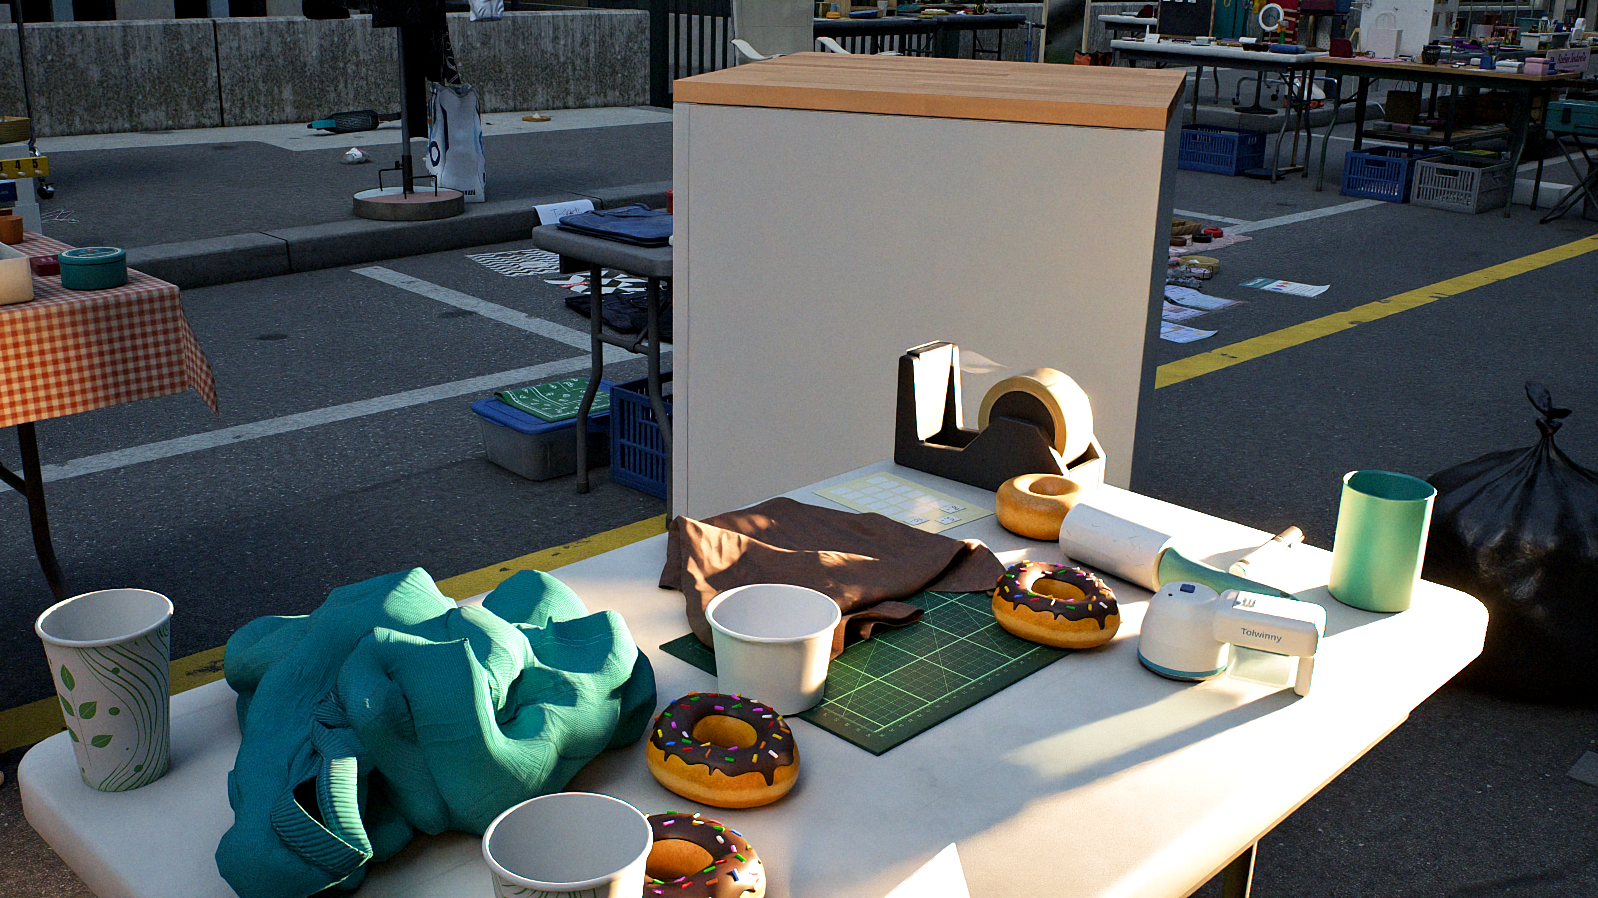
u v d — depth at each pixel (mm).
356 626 936
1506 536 2521
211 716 1032
